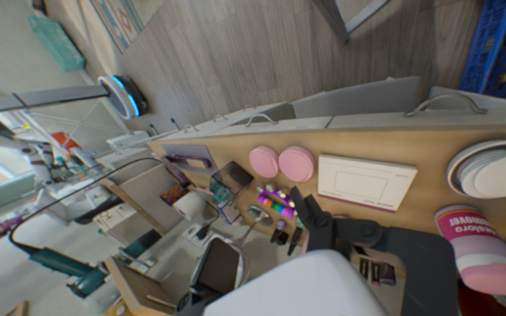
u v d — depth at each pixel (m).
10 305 0.460
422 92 0.658
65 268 0.355
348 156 0.233
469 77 0.524
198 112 1.418
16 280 0.563
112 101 1.598
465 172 0.155
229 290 0.090
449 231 0.184
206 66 1.064
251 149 0.318
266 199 0.391
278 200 0.394
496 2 0.384
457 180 0.179
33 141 1.178
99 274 0.402
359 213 0.297
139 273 0.416
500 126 0.143
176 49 1.078
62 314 0.417
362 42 0.643
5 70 1.398
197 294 0.077
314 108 0.494
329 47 0.707
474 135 0.149
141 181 0.582
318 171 0.277
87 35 1.444
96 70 1.818
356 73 0.728
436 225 0.237
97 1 1.094
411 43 0.576
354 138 0.212
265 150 0.282
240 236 0.609
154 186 0.628
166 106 1.592
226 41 0.891
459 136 0.155
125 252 0.463
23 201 1.602
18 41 1.443
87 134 2.101
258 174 0.362
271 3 0.685
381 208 0.252
